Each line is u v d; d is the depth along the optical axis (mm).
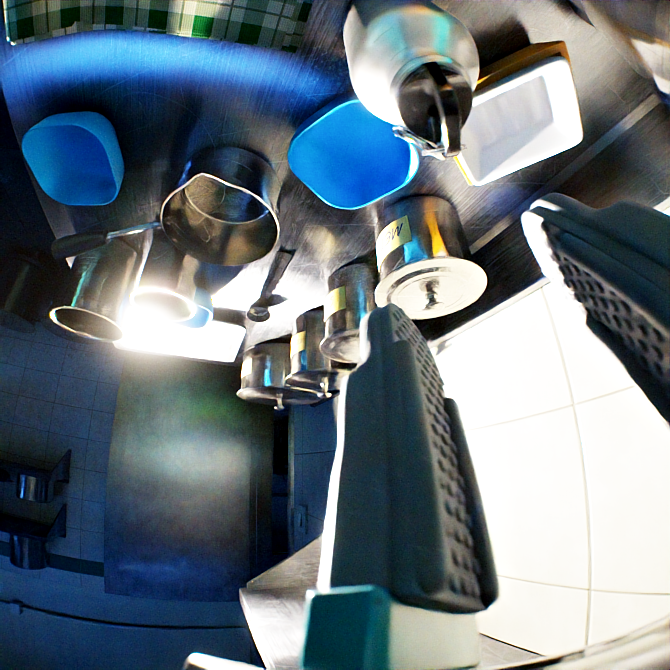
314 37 170
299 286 499
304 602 418
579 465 243
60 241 253
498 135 221
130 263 377
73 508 1378
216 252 337
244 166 250
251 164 257
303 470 979
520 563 268
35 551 1006
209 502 1673
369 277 428
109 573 1250
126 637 1165
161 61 171
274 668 229
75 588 1167
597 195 233
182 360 1953
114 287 347
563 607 200
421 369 71
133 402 1724
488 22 147
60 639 948
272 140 258
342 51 181
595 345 251
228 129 242
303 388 628
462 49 97
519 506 296
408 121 111
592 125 206
